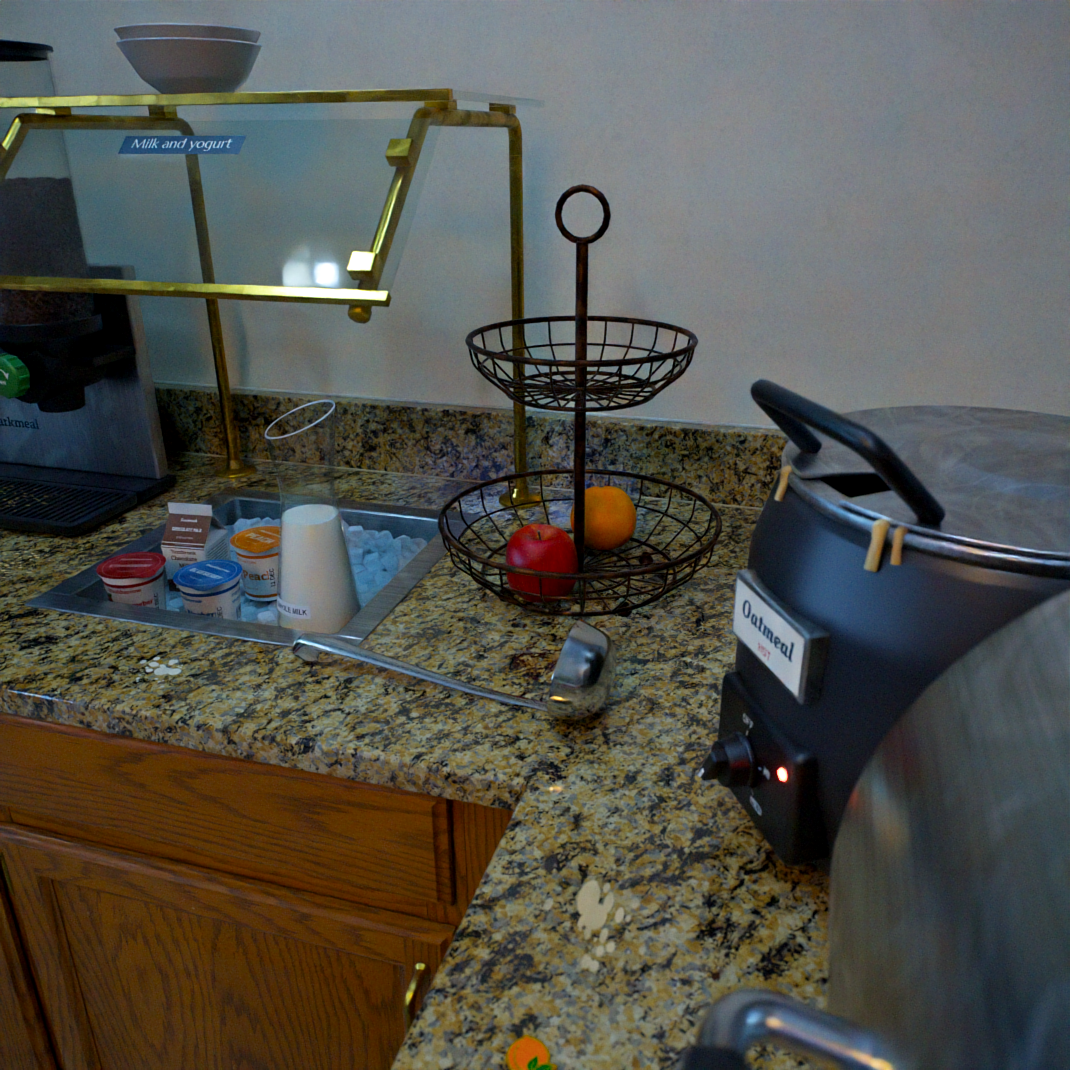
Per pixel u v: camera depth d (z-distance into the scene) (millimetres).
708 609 964
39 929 993
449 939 830
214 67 977
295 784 804
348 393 1365
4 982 1051
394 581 1022
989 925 249
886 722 504
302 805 811
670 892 603
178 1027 989
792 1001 279
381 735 763
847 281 1117
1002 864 260
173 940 935
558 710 744
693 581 1025
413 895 814
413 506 1237
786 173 1093
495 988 536
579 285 902
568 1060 494
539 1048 498
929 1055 241
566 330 1237
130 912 948
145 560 1029
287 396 1368
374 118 1206
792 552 552
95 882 935
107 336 1214
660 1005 525
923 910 281
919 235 1077
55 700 821
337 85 1203
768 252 1130
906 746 356
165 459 1286
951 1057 232
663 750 743
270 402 1374
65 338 1115
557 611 927
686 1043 503
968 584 469
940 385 1131
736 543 1119
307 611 970
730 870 621
